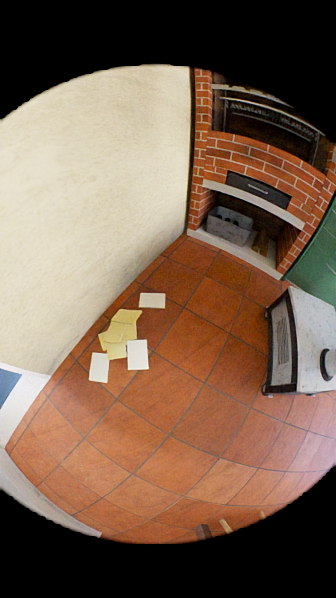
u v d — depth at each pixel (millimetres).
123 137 296
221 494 249
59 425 493
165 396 597
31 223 278
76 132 179
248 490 218
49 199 282
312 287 759
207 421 517
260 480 242
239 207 1103
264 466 299
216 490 275
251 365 635
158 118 294
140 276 966
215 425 501
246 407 525
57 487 236
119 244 661
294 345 416
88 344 738
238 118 360
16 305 347
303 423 374
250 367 631
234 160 500
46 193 262
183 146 534
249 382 591
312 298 483
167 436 494
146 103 195
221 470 353
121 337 684
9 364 369
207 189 868
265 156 363
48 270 413
